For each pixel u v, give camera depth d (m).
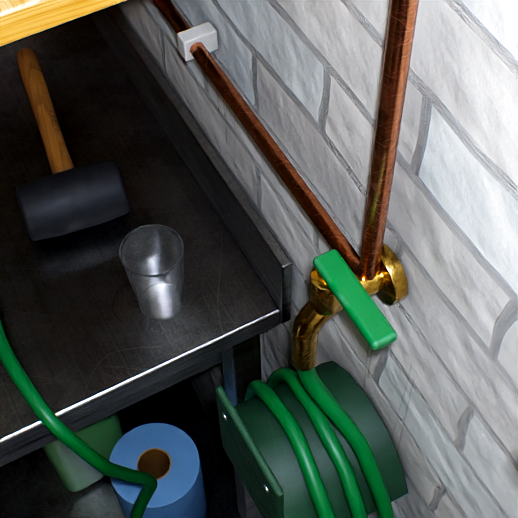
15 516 1.559
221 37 0.864
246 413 0.914
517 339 0.590
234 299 1.019
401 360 0.790
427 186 0.616
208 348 0.994
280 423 0.880
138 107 1.179
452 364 0.697
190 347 0.986
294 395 0.917
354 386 0.913
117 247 1.059
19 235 1.070
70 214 1.025
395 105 0.551
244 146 0.938
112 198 1.033
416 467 0.868
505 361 0.617
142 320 1.005
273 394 0.902
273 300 1.018
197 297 1.021
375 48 0.601
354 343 0.883
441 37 0.524
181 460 1.405
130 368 0.973
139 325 1.002
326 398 0.806
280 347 1.141
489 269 0.586
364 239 0.666
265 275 1.013
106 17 1.189
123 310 1.012
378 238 0.660
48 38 1.252
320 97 0.714
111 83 1.203
